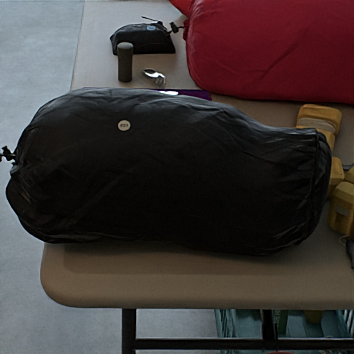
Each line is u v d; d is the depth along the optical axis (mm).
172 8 2005
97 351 2021
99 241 1216
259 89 1597
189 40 1641
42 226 1177
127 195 1156
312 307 1194
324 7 1527
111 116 1171
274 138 1180
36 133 1171
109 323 2102
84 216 1170
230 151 1150
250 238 1183
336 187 1266
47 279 1193
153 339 1386
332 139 1455
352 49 1541
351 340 1403
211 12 1579
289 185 1148
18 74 3202
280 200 1151
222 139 1154
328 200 1365
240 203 1154
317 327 2104
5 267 2264
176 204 1165
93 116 1169
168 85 1676
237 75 1588
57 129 1157
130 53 1643
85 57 1775
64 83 3157
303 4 1539
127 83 1676
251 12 1567
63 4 3788
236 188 1148
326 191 1201
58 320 2103
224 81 1607
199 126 1159
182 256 1231
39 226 1178
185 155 1143
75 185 1143
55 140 1150
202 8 1597
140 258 1223
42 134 1163
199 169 1142
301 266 1223
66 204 1160
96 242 1219
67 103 1199
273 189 1147
